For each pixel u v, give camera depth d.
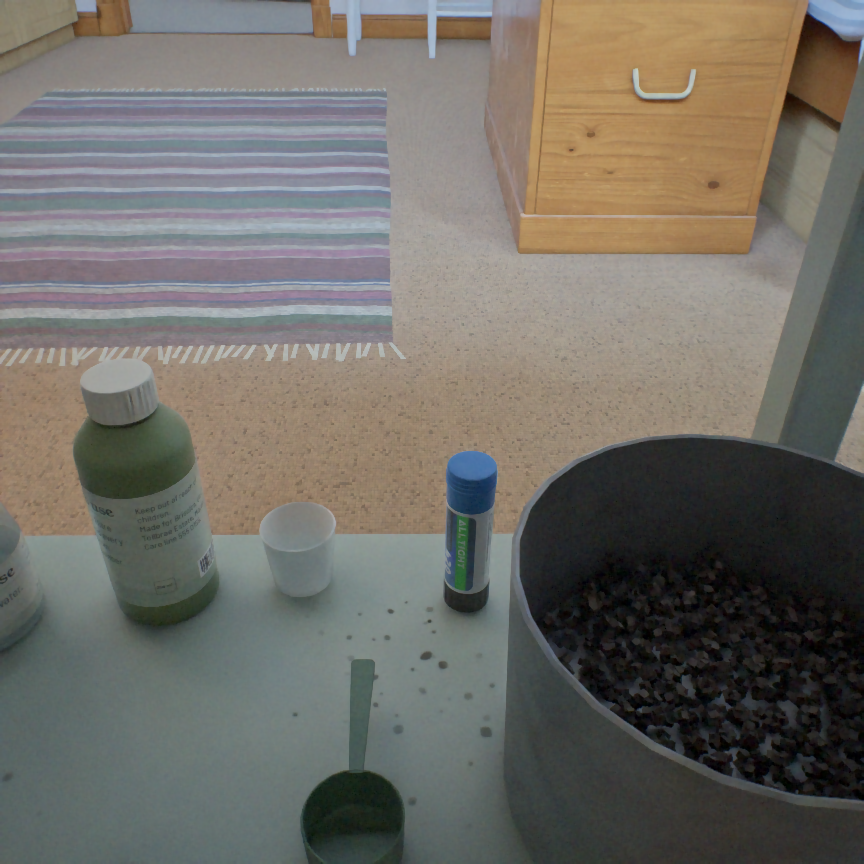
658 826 0.251
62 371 1.163
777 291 1.416
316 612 0.447
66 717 0.389
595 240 1.529
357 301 1.355
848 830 0.225
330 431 1.046
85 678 0.408
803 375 0.414
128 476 0.377
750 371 1.185
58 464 0.982
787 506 0.367
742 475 0.369
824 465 0.350
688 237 1.529
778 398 0.438
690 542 0.393
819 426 0.431
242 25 3.788
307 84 2.750
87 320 1.287
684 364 1.200
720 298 1.389
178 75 2.849
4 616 0.412
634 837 0.261
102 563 0.476
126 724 0.387
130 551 0.403
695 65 1.362
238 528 0.890
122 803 0.354
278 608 0.449
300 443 1.023
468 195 1.819
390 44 3.410
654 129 1.421
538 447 1.022
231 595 0.456
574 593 0.390
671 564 0.385
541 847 0.319
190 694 0.401
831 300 0.388
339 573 0.472
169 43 3.374
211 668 0.414
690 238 1.531
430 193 1.827
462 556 0.423
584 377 1.166
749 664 0.334
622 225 1.513
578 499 0.358
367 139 2.177
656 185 1.479
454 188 1.858
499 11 1.942
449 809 0.353
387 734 0.384
